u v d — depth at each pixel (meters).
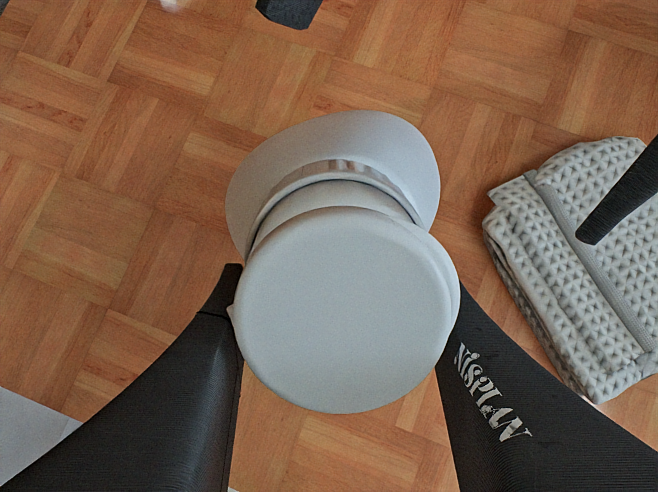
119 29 0.352
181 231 0.322
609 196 0.089
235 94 0.338
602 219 0.090
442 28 0.340
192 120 0.336
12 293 0.320
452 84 0.332
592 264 0.282
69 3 0.358
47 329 0.315
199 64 0.344
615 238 0.286
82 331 0.313
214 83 0.341
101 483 0.068
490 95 0.329
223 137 0.333
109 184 0.331
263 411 0.299
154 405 0.079
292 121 0.333
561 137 0.321
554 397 0.080
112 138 0.337
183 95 0.340
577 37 0.334
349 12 0.346
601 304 0.279
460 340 0.093
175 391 0.082
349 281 0.085
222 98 0.338
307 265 0.085
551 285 0.281
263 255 0.084
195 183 0.328
